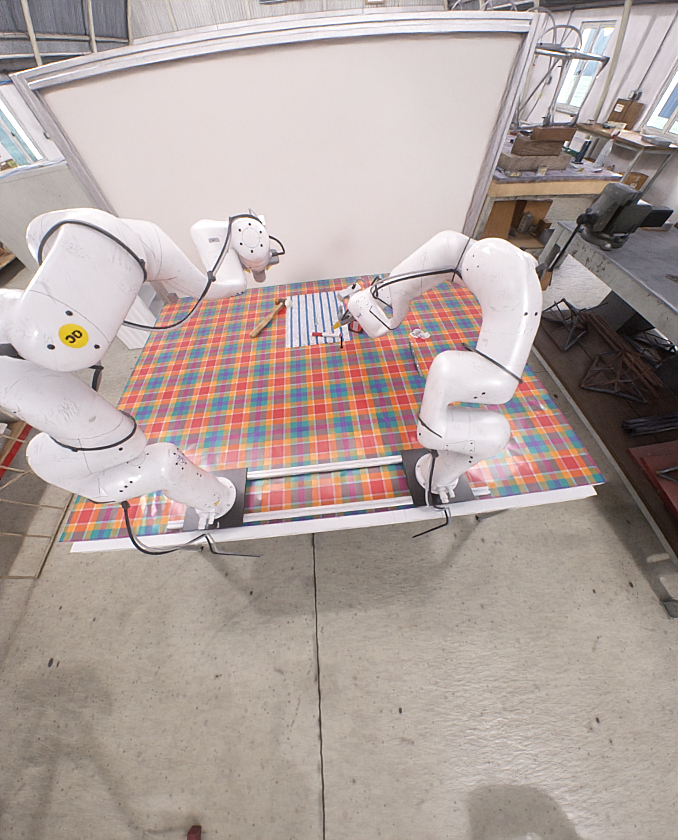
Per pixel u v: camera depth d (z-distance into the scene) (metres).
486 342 0.400
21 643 1.179
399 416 0.854
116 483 0.437
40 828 0.832
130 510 0.740
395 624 1.151
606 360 1.617
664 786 0.780
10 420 1.596
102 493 0.434
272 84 0.751
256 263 0.522
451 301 1.178
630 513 1.318
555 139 1.826
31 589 1.313
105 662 1.130
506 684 1.006
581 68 3.741
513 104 0.796
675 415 1.340
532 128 1.997
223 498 0.675
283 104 0.792
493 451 0.452
